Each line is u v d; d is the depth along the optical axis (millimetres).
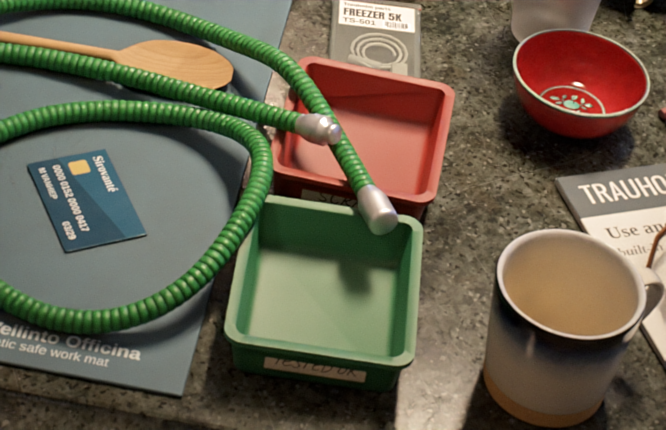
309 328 1062
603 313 1053
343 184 1123
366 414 1018
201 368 1028
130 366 1018
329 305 1080
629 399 1056
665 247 1162
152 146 1177
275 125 1150
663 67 1337
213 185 1154
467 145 1229
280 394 1021
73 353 1020
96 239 1095
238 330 1025
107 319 1022
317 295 1086
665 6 1405
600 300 1052
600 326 1057
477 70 1301
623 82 1273
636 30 1372
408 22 1321
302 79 1181
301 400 1019
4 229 1094
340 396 1026
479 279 1122
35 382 1002
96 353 1022
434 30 1334
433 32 1332
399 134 1223
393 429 1011
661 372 1078
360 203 1092
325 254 1115
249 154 1133
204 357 1036
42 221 1104
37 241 1090
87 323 1021
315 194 1137
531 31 1319
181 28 1272
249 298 1071
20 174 1137
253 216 1071
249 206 1073
